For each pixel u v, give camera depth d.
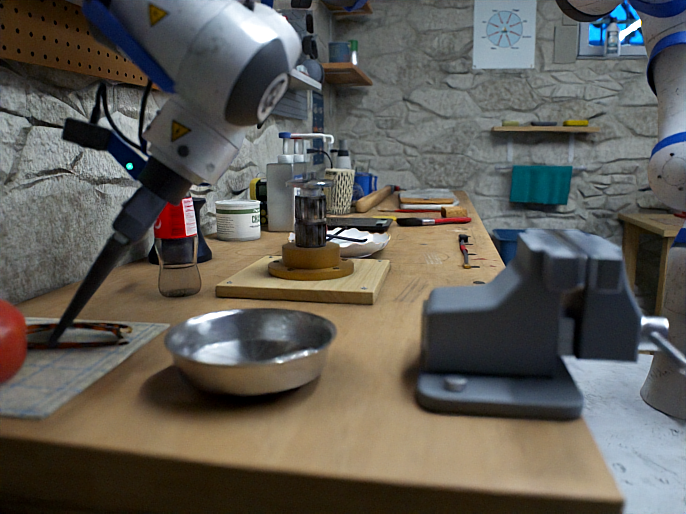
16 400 0.432
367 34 2.783
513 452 0.365
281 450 0.369
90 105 0.877
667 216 2.578
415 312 0.688
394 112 2.833
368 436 0.388
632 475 0.595
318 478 0.344
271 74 0.457
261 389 0.424
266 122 1.767
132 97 0.997
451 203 1.857
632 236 2.660
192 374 0.429
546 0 2.604
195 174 0.537
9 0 0.664
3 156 0.700
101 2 0.427
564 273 0.399
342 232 1.185
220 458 0.359
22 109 0.729
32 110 0.748
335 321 0.653
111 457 0.369
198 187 1.290
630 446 0.656
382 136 2.867
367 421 0.410
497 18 2.656
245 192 1.601
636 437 0.677
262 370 0.416
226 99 0.449
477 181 2.824
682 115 0.672
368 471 0.344
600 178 2.714
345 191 1.722
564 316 0.459
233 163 1.501
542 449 0.368
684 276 0.715
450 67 2.742
